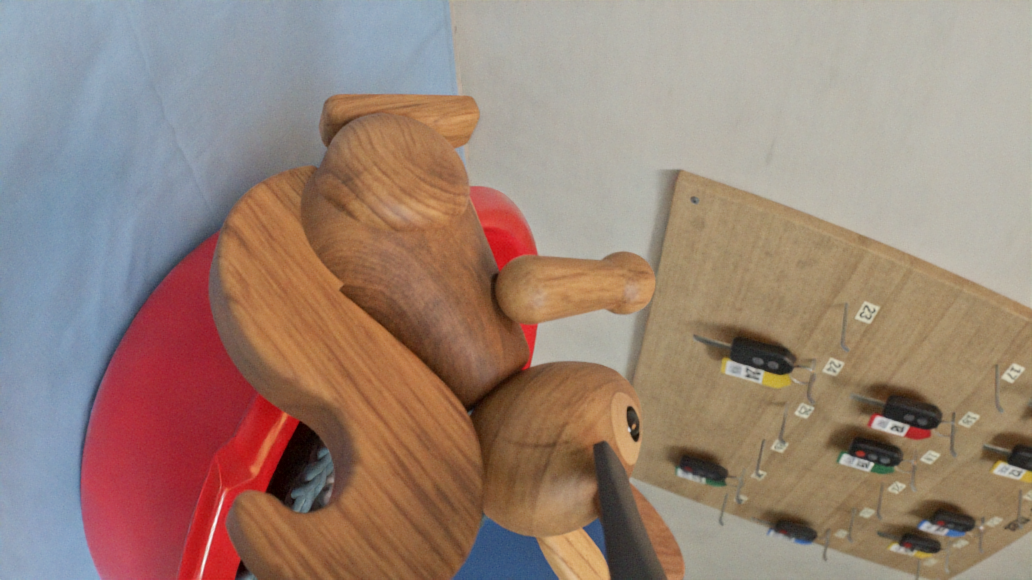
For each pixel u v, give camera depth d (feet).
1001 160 1.282
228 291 0.485
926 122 1.341
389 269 0.536
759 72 1.495
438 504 0.474
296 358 0.482
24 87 0.700
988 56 1.121
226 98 1.102
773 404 2.391
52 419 0.927
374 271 0.535
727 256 1.947
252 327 0.477
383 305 0.542
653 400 2.750
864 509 2.657
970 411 1.882
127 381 0.938
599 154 1.954
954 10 1.096
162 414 0.889
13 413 0.840
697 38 1.508
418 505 0.466
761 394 2.379
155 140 0.980
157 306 0.998
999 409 1.592
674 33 1.527
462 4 1.740
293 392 0.485
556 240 2.346
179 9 0.914
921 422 1.908
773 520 3.116
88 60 0.790
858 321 1.871
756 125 1.617
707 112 1.662
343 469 0.479
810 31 1.340
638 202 2.030
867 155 1.505
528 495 0.514
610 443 0.533
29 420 0.876
